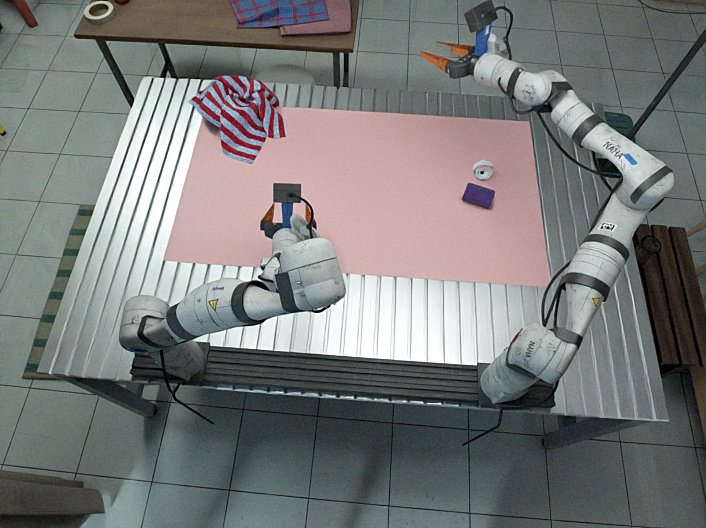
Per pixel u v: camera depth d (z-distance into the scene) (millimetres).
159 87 1726
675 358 1660
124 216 1484
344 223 1472
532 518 1778
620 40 2933
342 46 1837
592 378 1263
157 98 1703
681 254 1842
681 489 1819
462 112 1673
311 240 759
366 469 1855
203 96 1654
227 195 1517
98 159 2519
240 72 2799
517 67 1122
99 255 1423
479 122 1652
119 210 1495
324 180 1543
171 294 1381
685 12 3060
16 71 2812
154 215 1485
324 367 1246
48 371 1269
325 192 1522
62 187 2440
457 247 1435
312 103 1690
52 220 2352
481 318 1337
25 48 2900
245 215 1484
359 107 1682
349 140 1615
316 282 745
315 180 1543
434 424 1930
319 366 1247
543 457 1873
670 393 1982
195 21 1902
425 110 1692
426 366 1250
